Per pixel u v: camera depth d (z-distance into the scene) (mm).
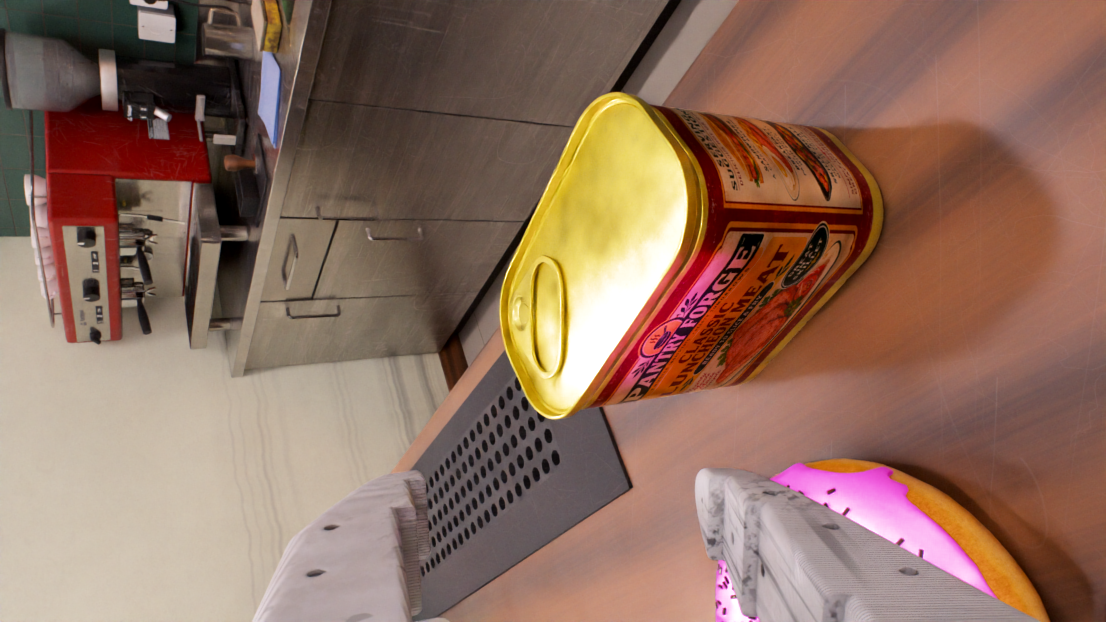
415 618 567
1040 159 178
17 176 2216
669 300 188
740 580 82
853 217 204
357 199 1914
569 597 378
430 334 2753
